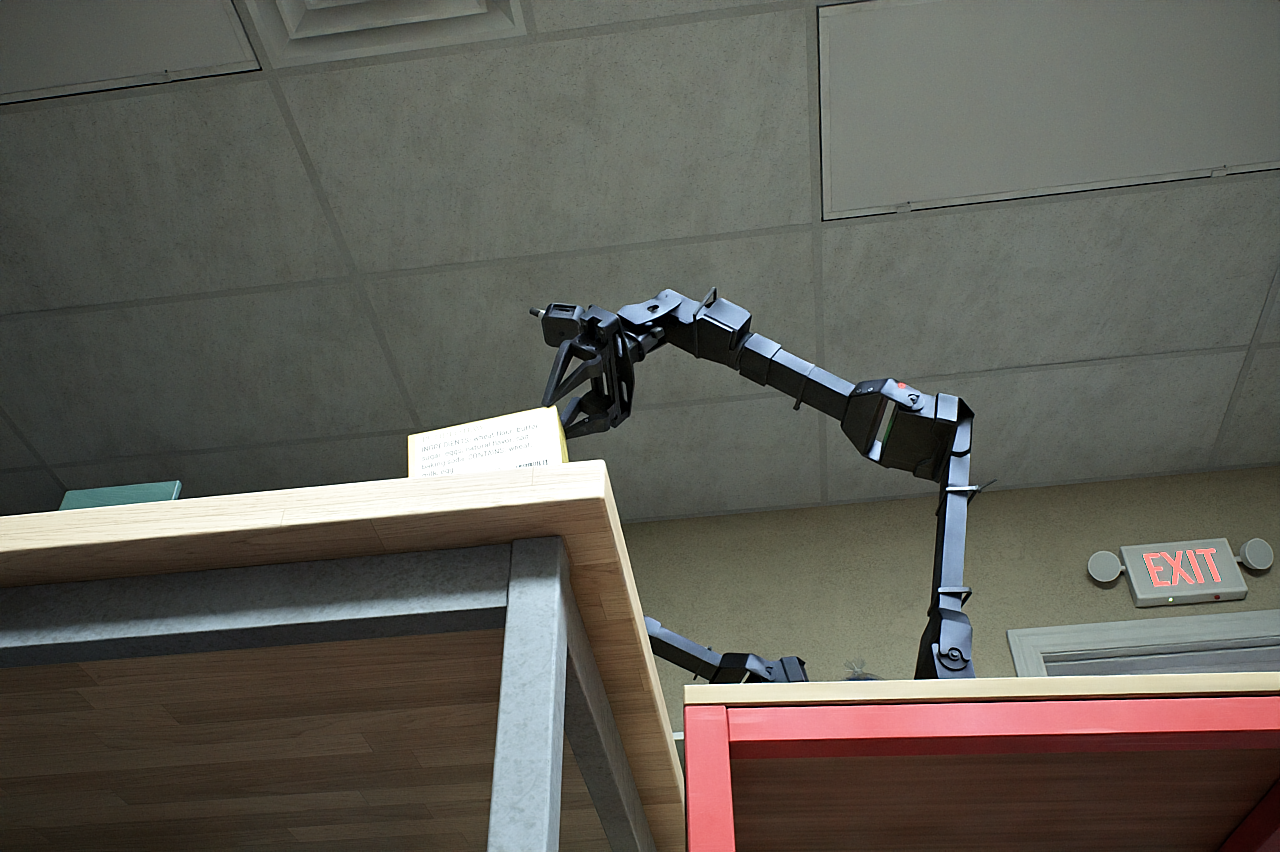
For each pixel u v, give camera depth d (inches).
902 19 98.51
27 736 44.92
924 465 48.62
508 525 34.80
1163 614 131.91
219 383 131.66
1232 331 126.20
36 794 48.87
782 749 29.79
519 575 34.33
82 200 112.34
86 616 35.88
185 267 118.73
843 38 99.82
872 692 30.22
